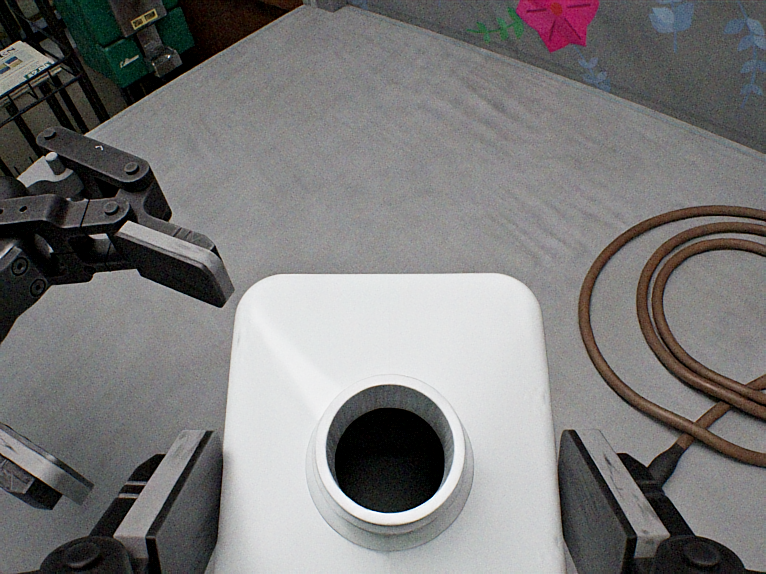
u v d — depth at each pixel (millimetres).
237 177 576
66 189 223
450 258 472
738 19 440
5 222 190
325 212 526
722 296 412
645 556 87
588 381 388
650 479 107
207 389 428
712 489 331
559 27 569
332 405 99
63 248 201
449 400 120
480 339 130
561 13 557
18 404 443
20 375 461
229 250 514
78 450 410
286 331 132
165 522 92
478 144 555
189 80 713
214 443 120
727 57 466
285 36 746
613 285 433
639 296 415
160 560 89
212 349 450
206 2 1276
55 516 380
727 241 433
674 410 366
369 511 93
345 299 138
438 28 689
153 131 653
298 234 514
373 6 745
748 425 351
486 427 119
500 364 127
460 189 520
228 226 534
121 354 460
